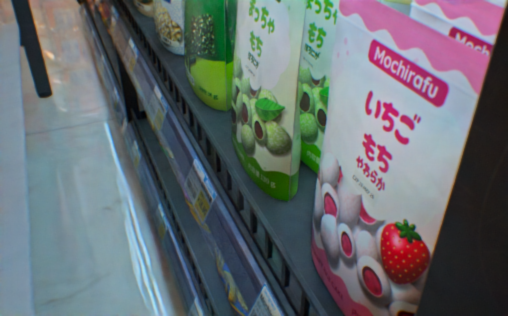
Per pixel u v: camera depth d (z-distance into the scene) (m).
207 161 0.519
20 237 0.715
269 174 0.455
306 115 0.486
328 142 0.347
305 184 0.484
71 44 1.948
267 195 0.470
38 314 0.887
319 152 0.483
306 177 0.494
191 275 0.779
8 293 0.631
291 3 0.374
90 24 1.743
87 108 1.518
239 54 0.479
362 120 0.308
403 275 0.287
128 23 0.867
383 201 0.293
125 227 1.076
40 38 2.001
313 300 0.324
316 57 0.457
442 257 0.169
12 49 1.298
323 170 0.357
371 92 0.298
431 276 0.177
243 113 0.470
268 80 0.418
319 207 0.365
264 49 0.422
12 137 0.940
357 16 0.304
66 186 1.196
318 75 0.457
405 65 0.269
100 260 0.996
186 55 0.648
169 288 0.937
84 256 1.005
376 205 0.300
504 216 0.139
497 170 0.138
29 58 1.492
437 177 0.256
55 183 1.206
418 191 0.268
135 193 1.174
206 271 0.787
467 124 0.235
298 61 0.379
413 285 0.285
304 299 0.336
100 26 1.714
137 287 0.939
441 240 0.168
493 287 0.149
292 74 0.389
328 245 0.358
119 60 1.091
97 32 1.643
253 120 0.451
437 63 0.247
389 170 0.288
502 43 0.127
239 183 0.428
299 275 0.342
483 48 0.291
